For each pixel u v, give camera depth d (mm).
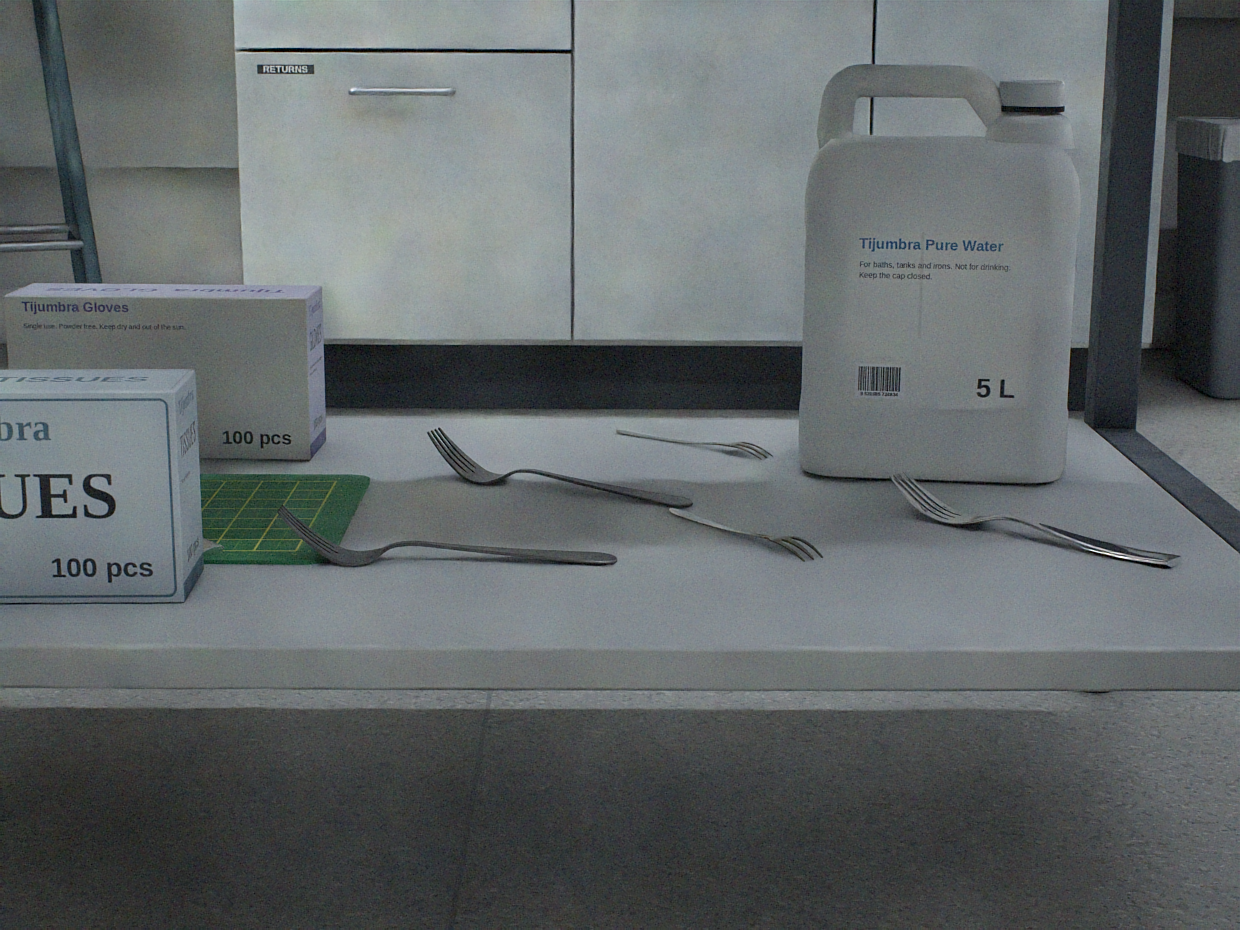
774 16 2542
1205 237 2823
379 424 1532
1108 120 1497
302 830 1313
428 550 1172
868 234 1313
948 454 1339
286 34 2541
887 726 1514
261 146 2574
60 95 2726
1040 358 1318
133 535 1052
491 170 2585
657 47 2550
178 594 1061
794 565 1145
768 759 1445
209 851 1278
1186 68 3172
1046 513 1269
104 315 1385
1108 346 1526
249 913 1190
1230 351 2807
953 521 1236
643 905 1205
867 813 1347
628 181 2590
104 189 3199
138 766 1422
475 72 2555
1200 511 1279
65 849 1279
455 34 2544
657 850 1285
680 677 1000
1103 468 1398
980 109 1338
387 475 1363
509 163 2583
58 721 1511
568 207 2597
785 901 1212
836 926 1179
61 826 1316
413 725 1509
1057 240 1300
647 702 1564
